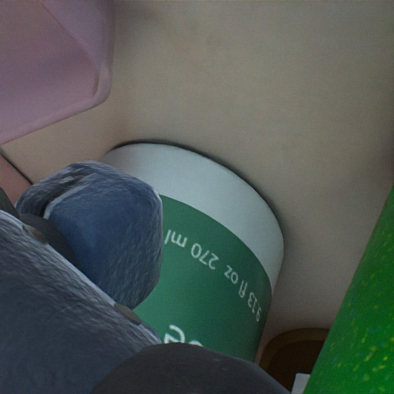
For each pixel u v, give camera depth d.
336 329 0.172
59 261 0.064
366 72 0.198
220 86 0.220
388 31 0.188
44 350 0.056
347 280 0.257
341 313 0.175
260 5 0.197
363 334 0.161
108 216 0.108
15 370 0.056
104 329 0.058
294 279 0.267
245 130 0.228
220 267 0.227
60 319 0.058
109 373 0.056
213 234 0.229
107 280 0.108
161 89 0.230
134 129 0.246
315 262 0.257
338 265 0.254
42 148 0.270
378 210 0.230
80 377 0.055
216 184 0.236
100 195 0.110
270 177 0.238
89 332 0.058
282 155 0.229
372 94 0.202
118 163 0.245
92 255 0.106
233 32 0.206
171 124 0.238
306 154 0.226
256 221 0.238
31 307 0.058
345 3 0.187
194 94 0.226
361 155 0.218
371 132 0.211
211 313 0.221
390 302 0.161
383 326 0.158
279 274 0.269
